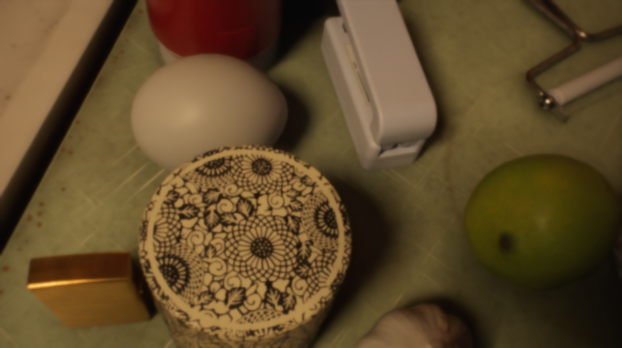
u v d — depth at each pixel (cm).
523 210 23.5
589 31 38.8
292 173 20.8
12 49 31.9
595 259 23.5
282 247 19.2
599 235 23.2
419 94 27.8
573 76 36.3
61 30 32.2
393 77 28.0
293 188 20.5
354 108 30.4
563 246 22.9
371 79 27.8
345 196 29.8
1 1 33.8
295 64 34.4
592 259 23.4
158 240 18.9
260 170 20.8
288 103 32.8
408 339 21.7
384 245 28.6
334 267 19.0
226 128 25.0
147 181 29.1
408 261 28.2
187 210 19.6
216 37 28.7
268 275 18.6
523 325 27.1
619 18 39.9
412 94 27.7
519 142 33.0
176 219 19.4
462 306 27.3
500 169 25.6
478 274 28.2
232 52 29.9
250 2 27.6
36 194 28.1
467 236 26.7
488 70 35.8
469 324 26.8
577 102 35.2
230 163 20.8
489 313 27.2
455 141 32.5
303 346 22.3
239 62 26.4
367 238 28.7
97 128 30.5
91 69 33.0
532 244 23.3
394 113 27.2
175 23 28.5
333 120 32.4
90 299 21.7
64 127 31.2
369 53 28.5
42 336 24.5
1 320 24.7
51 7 33.9
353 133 31.3
